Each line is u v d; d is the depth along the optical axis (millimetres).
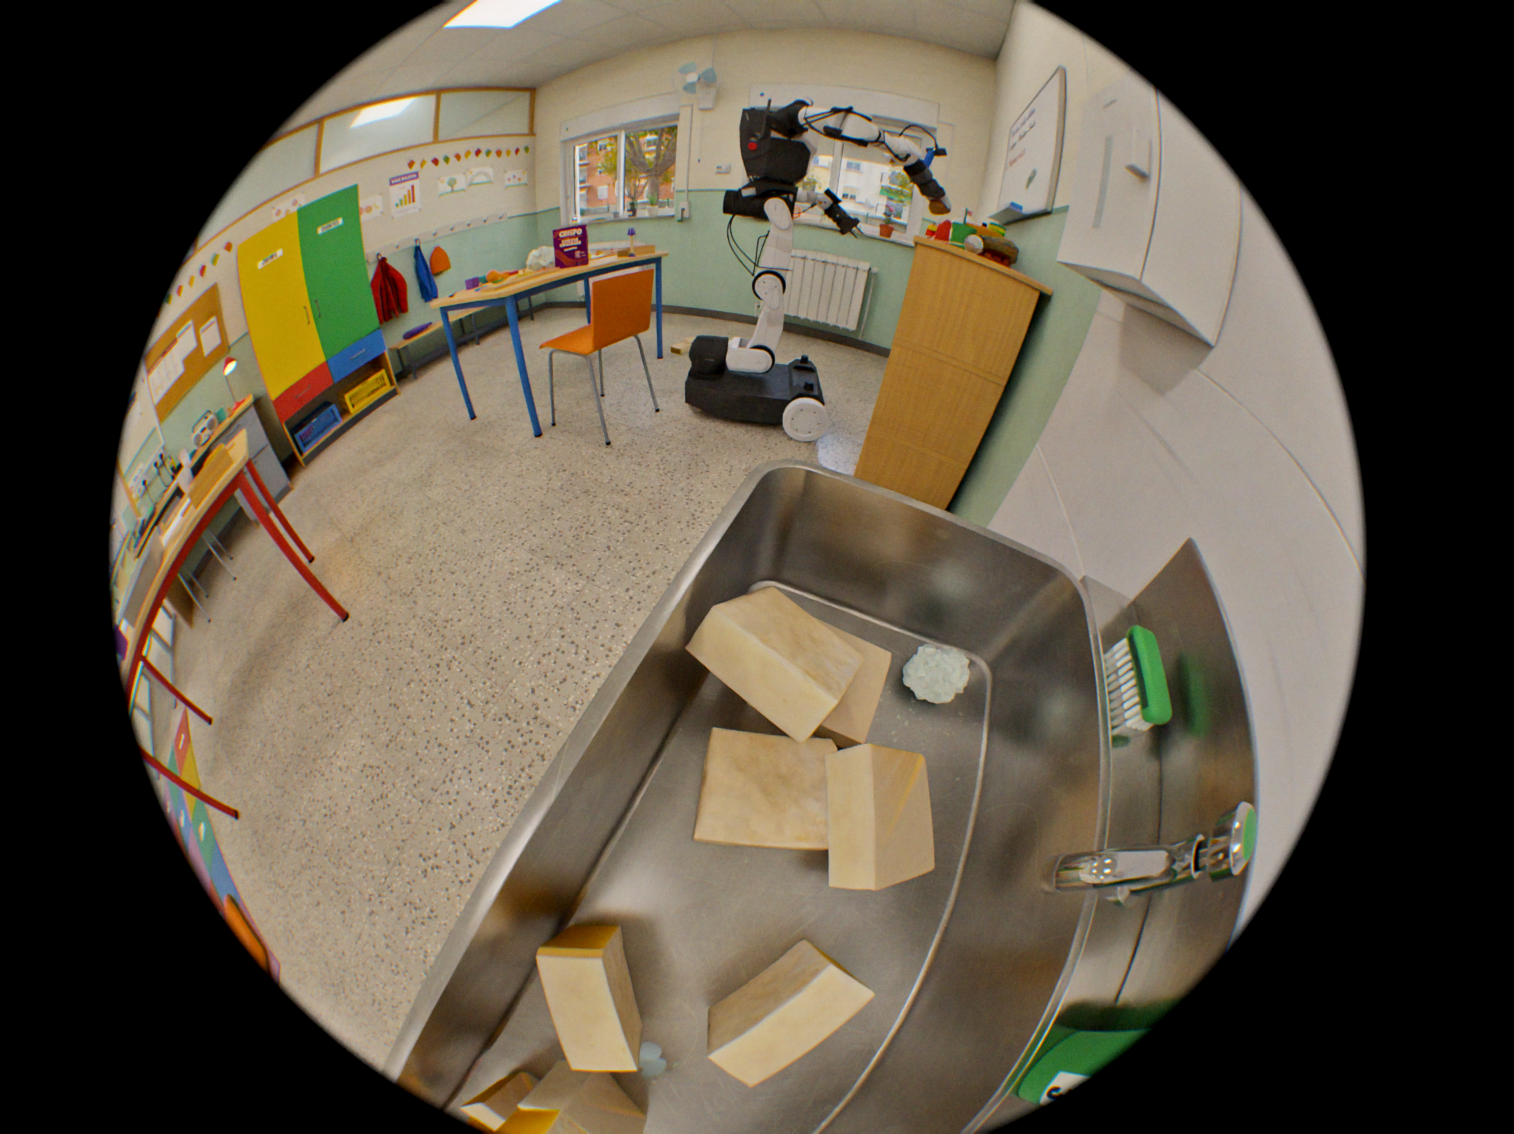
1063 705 232
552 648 933
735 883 245
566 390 1925
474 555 1113
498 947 110
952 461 1004
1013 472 721
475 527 1196
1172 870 51
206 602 635
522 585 1055
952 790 299
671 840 267
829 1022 107
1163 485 240
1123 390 324
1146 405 271
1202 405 164
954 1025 91
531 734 775
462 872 511
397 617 917
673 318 2989
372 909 336
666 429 1658
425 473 1400
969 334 741
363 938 253
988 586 331
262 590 835
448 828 573
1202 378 156
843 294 2376
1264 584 83
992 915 164
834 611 438
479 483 1359
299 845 331
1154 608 219
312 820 414
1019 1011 62
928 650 358
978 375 802
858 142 610
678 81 1349
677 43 992
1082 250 236
